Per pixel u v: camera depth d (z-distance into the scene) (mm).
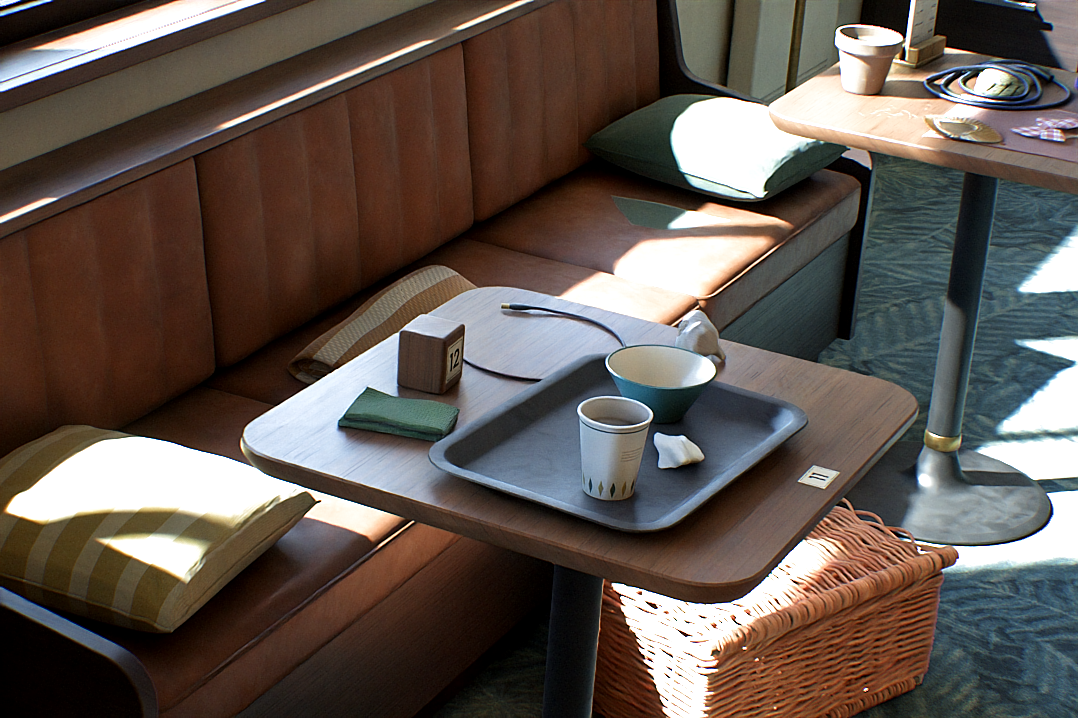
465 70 4037
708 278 4010
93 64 3244
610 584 3451
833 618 3456
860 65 3999
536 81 4210
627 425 2548
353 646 3096
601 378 2817
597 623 2816
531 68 4189
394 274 3914
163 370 3305
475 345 2895
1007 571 4054
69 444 2935
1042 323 5152
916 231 5655
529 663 3656
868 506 4211
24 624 2647
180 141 3316
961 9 6195
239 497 2896
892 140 3807
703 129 4377
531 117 4206
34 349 3037
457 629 3387
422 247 3916
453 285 3704
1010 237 5663
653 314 3833
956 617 3889
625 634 3435
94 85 3309
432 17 4029
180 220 3301
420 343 2731
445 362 2733
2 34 3259
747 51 5426
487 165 4102
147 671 2703
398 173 3831
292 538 3021
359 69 3708
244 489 2914
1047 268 5479
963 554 4102
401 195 3848
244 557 2857
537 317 2994
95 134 3318
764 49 5458
